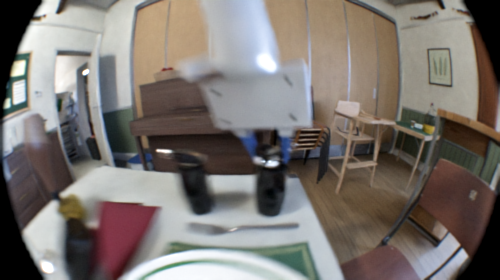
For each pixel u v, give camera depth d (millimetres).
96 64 986
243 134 212
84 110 1772
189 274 115
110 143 1858
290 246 174
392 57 1472
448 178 157
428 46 782
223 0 96
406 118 1623
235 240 193
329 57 1564
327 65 1601
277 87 149
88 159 1814
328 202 1167
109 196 239
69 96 1477
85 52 1016
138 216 180
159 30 1393
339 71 1620
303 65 127
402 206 849
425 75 1041
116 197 243
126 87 1582
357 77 1633
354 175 1527
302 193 299
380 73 1586
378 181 1321
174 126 1171
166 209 244
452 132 346
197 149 1512
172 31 1419
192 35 1462
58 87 1325
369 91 1691
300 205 264
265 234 204
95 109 1330
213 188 324
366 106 1766
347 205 1084
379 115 1807
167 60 1551
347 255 630
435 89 904
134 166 1573
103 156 1799
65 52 612
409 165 1491
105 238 99
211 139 1477
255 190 236
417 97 1313
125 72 1506
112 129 1777
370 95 1709
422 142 833
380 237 662
